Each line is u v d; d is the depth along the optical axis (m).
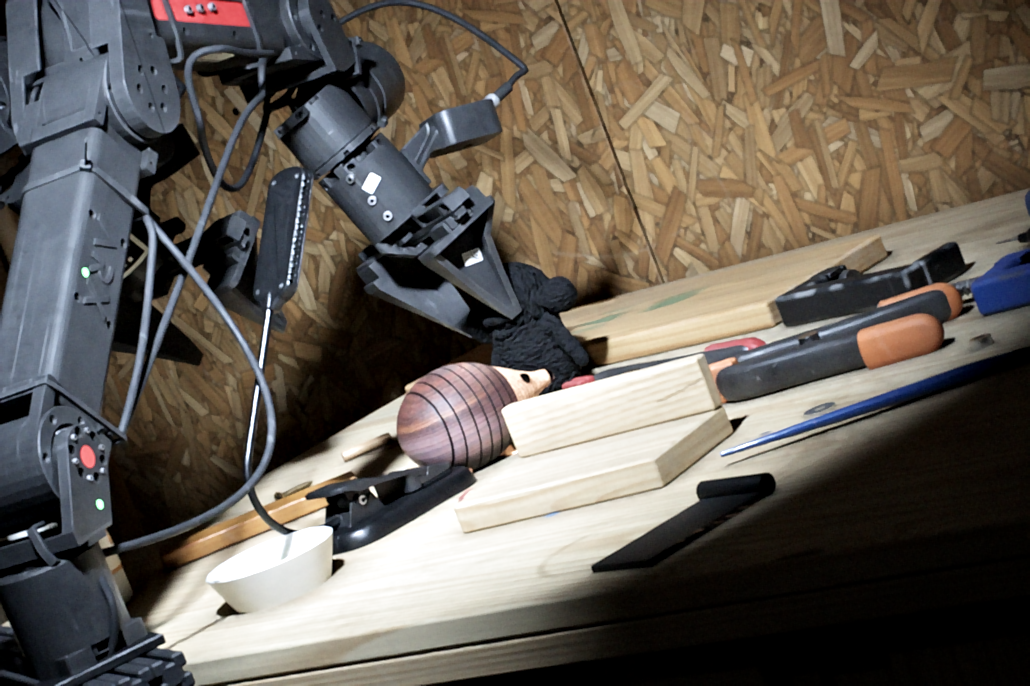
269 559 1.650
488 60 2.326
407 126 2.403
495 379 1.762
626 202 2.291
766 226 2.217
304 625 1.511
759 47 2.164
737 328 1.887
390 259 1.970
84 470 1.493
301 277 2.540
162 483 2.748
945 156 2.099
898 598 1.235
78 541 1.471
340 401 2.564
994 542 1.195
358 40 1.906
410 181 1.905
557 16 2.269
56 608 1.478
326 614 1.517
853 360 1.619
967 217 2.014
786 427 1.541
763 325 1.872
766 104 2.178
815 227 2.190
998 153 2.071
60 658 1.480
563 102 2.295
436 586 1.482
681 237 2.270
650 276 2.303
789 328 1.843
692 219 2.257
